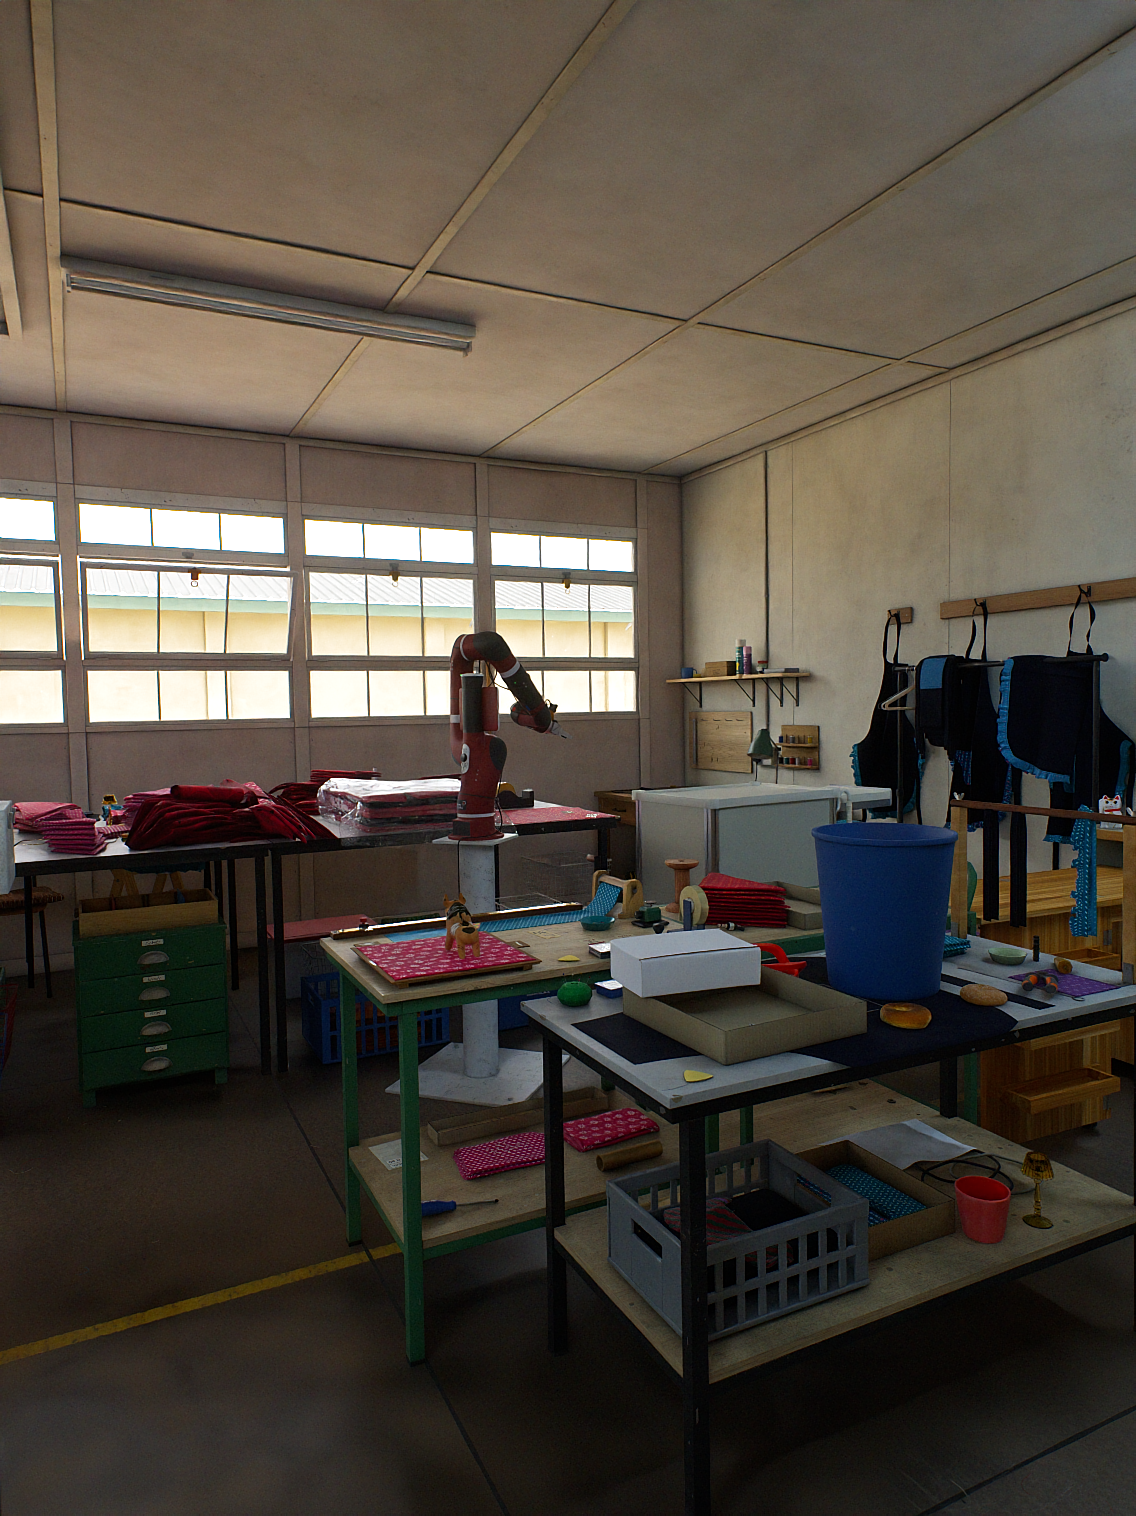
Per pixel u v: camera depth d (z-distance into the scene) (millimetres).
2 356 4489
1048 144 2932
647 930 2560
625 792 6577
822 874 2135
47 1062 3976
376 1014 3942
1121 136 2904
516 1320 2246
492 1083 3615
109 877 5490
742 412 5507
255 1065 3885
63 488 5305
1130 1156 3002
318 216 3258
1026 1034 1953
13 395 5032
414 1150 2080
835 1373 2055
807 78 2595
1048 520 4436
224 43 2425
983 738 4698
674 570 7054
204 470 5629
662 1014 1867
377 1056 3956
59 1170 3035
